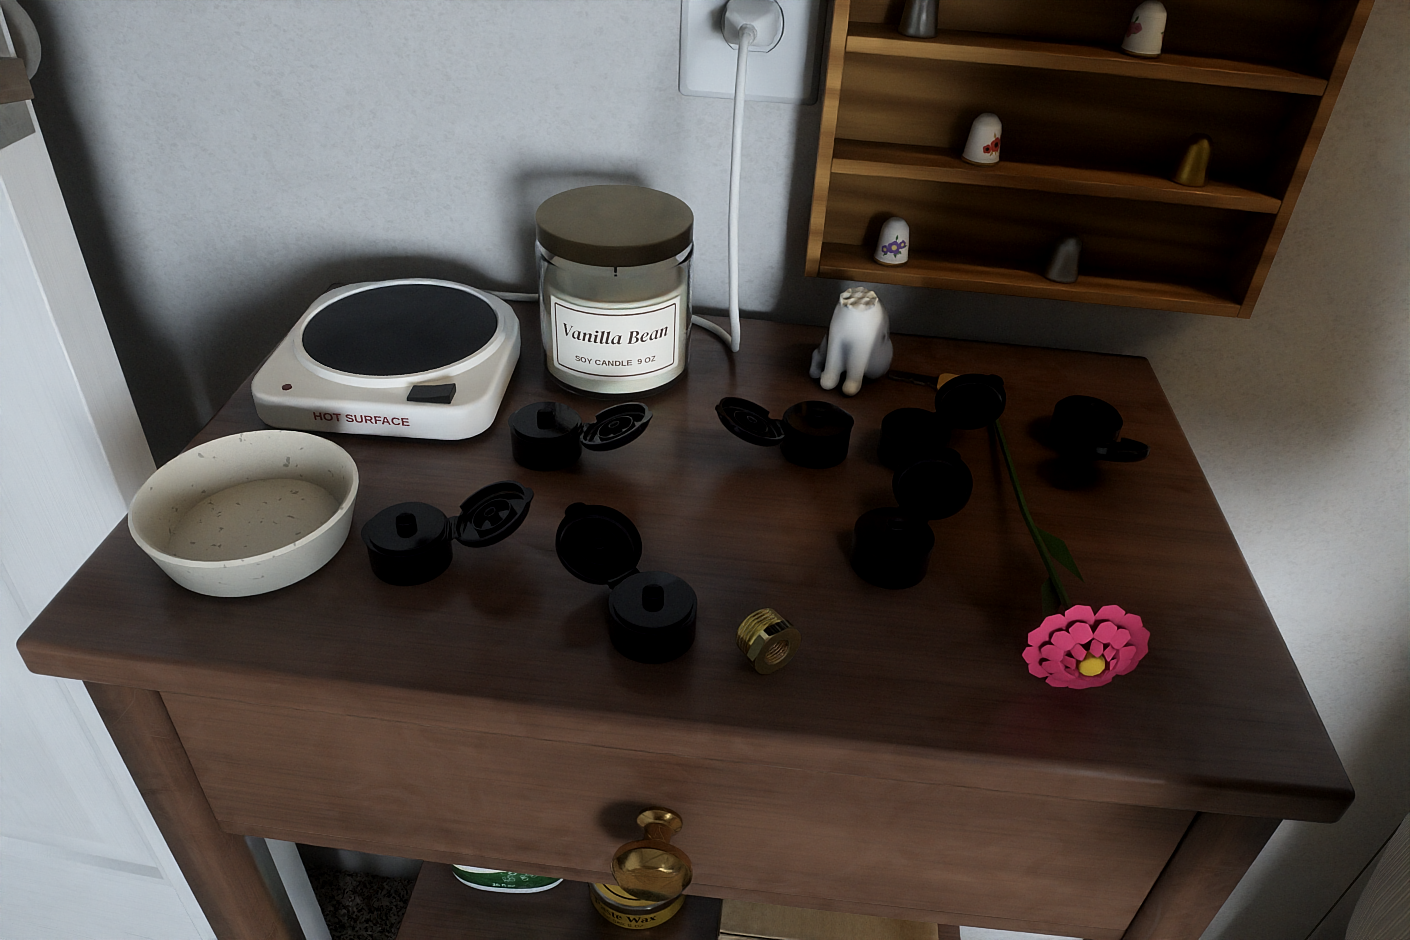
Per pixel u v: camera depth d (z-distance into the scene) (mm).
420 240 633
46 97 599
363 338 528
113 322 696
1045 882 426
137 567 417
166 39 571
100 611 396
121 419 556
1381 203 554
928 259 588
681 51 545
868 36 498
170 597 404
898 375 568
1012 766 360
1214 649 408
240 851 500
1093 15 510
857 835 418
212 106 593
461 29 552
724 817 420
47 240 483
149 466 586
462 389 498
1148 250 583
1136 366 594
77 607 397
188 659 379
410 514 420
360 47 563
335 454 447
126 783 753
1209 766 360
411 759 419
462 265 641
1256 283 551
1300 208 562
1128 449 484
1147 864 411
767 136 571
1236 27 505
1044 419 543
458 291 575
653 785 412
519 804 430
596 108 571
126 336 702
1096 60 491
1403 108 523
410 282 580
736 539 451
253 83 582
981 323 627
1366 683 779
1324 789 354
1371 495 673
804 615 414
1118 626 364
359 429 493
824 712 374
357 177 612
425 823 448
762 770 398
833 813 411
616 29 544
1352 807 872
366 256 644
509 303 620
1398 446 648
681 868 398
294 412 489
